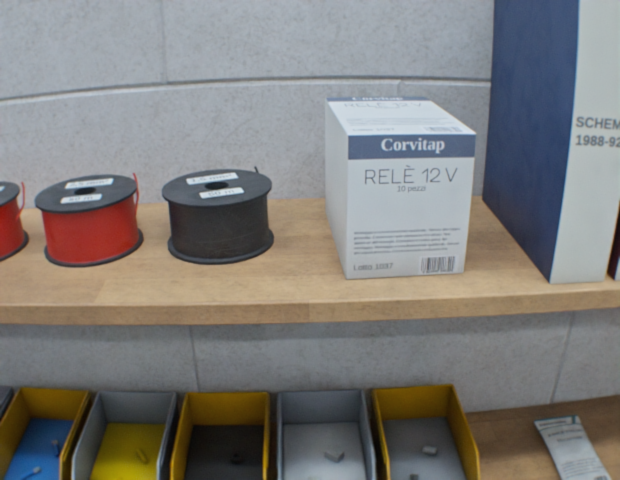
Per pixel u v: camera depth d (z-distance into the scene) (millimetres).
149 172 645
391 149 440
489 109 603
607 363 780
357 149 438
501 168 577
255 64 599
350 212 458
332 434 734
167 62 594
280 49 593
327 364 758
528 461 698
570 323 749
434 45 594
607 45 384
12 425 687
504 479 674
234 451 698
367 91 615
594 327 751
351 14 579
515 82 521
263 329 733
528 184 507
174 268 506
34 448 690
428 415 758
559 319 743
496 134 586
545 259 475
